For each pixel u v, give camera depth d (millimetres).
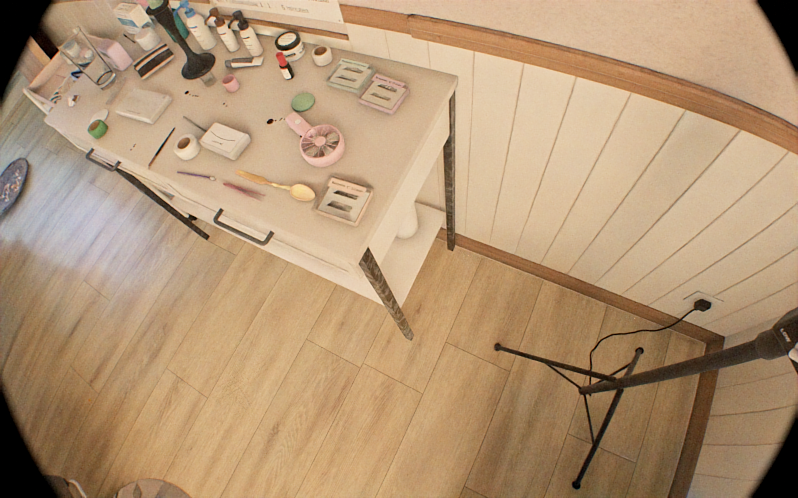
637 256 999
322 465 1241
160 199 1381
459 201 1197
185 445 1317
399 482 1191
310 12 768
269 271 1578
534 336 1331
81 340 1558
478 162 974
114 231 1791
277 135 744
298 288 1528
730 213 702
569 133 747
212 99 821
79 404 1430
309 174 692
